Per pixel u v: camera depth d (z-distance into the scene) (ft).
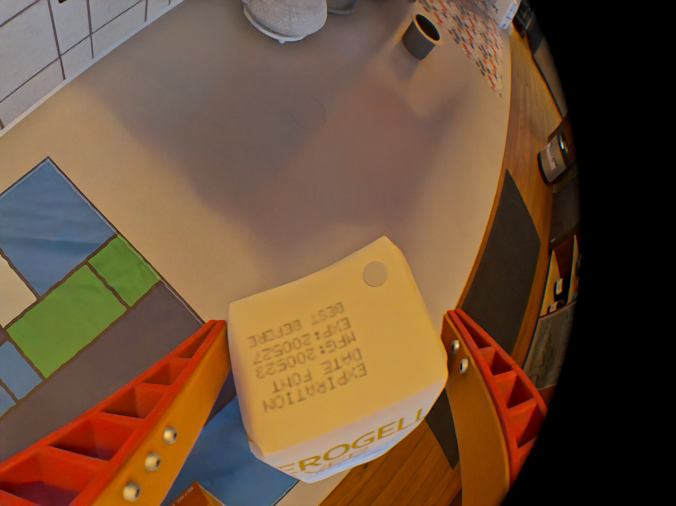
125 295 1.553
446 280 1.385
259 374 0.224
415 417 0.166
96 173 1.708
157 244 1.598
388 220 1.509
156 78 1.813
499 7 1.604
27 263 1.627
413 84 1.686
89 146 1.746
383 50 1.763
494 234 3.861
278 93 1.735
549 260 3.341
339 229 1.529
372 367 0.184
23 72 1.594
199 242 1.583
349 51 1.775
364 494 3.295
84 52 1.773
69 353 1.513
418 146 1.585
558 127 3.196
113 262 1.594
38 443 0.176
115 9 1.663
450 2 1.866
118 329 1.520
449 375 0.167
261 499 1.259
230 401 1.396
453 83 1.664
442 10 1.839
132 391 0.219
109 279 1.577
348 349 0.199
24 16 1.344
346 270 0.228
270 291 0.255
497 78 1.638
